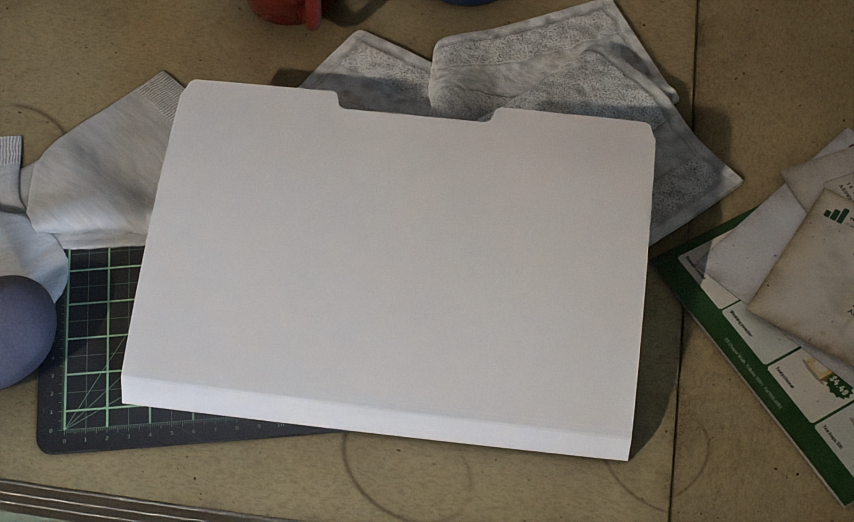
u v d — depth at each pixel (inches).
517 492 36.79
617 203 38.47
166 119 43.13
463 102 41.95
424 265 38.08
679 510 36.50
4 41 45.01
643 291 37.51
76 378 38.41
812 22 45.42
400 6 45.69
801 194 41.51
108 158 42.21
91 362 38.68
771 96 43.76
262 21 45.37
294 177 39.24
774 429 37.72
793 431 37.54
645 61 44.26
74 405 37.98
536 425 36.80
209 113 40.27
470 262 38.04
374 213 38.69
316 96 40.40
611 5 45.51
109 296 39.80
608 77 42.88
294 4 44.19
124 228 40.31
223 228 38.76
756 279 40.02
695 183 41.77
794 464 37.17
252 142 39.78
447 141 39.52
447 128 39.72
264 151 39.63
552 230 38.24
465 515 36.46
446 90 42.04
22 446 37.45
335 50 44.48
